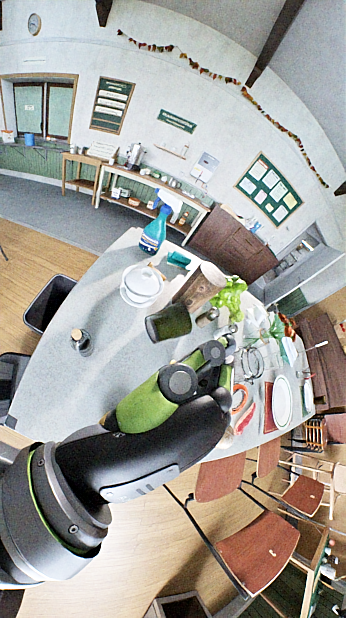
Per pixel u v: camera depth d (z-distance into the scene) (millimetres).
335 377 913
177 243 2075
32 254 860
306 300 2011
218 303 419
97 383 214
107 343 263
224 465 408
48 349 193
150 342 310
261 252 1905
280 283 2607
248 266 2208
